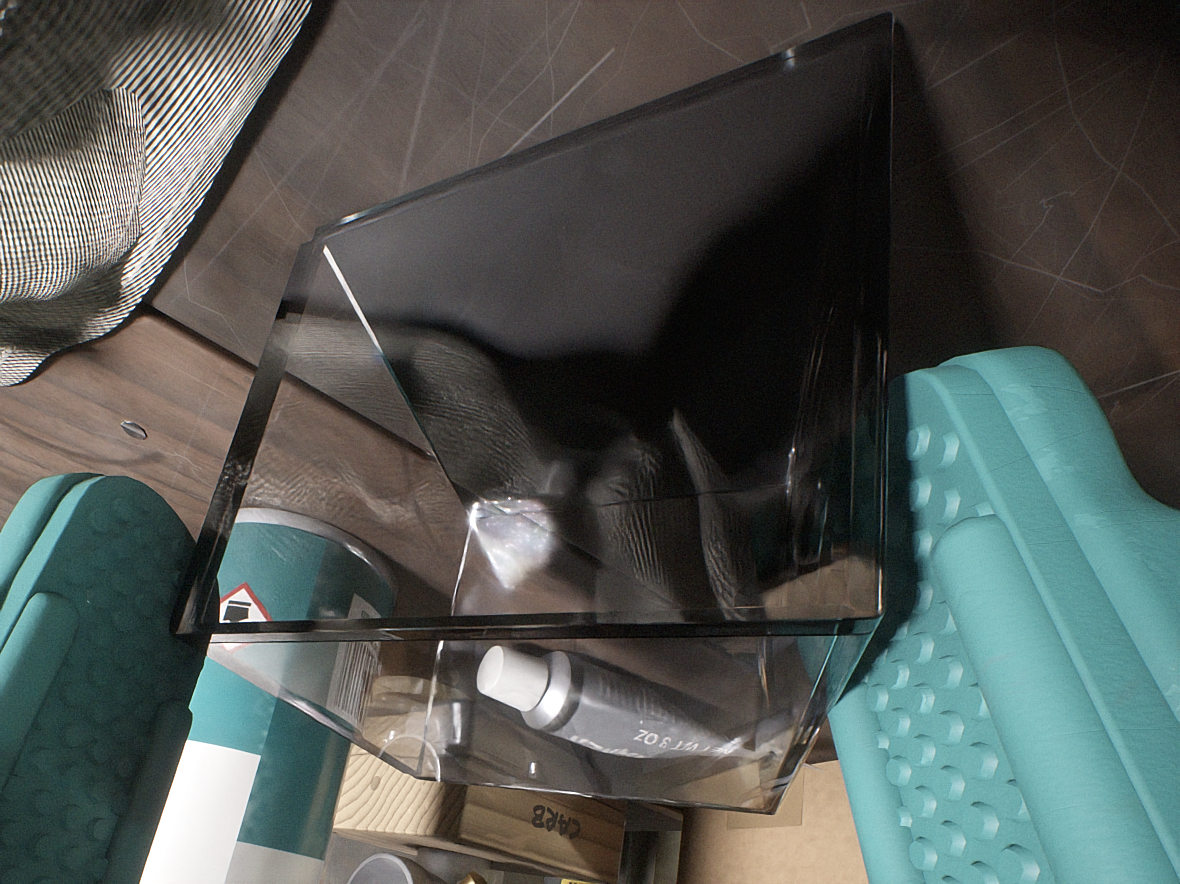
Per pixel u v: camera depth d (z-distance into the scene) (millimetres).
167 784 77
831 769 283
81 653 66
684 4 67
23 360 135
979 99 70
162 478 172
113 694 72
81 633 67
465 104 79
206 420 145
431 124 81
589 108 77
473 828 272
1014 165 74
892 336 97
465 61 75
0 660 57
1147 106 68
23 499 69
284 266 104
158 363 131
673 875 926
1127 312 87
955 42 66
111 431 156
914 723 53
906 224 82
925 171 76
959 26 65
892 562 57
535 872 372
